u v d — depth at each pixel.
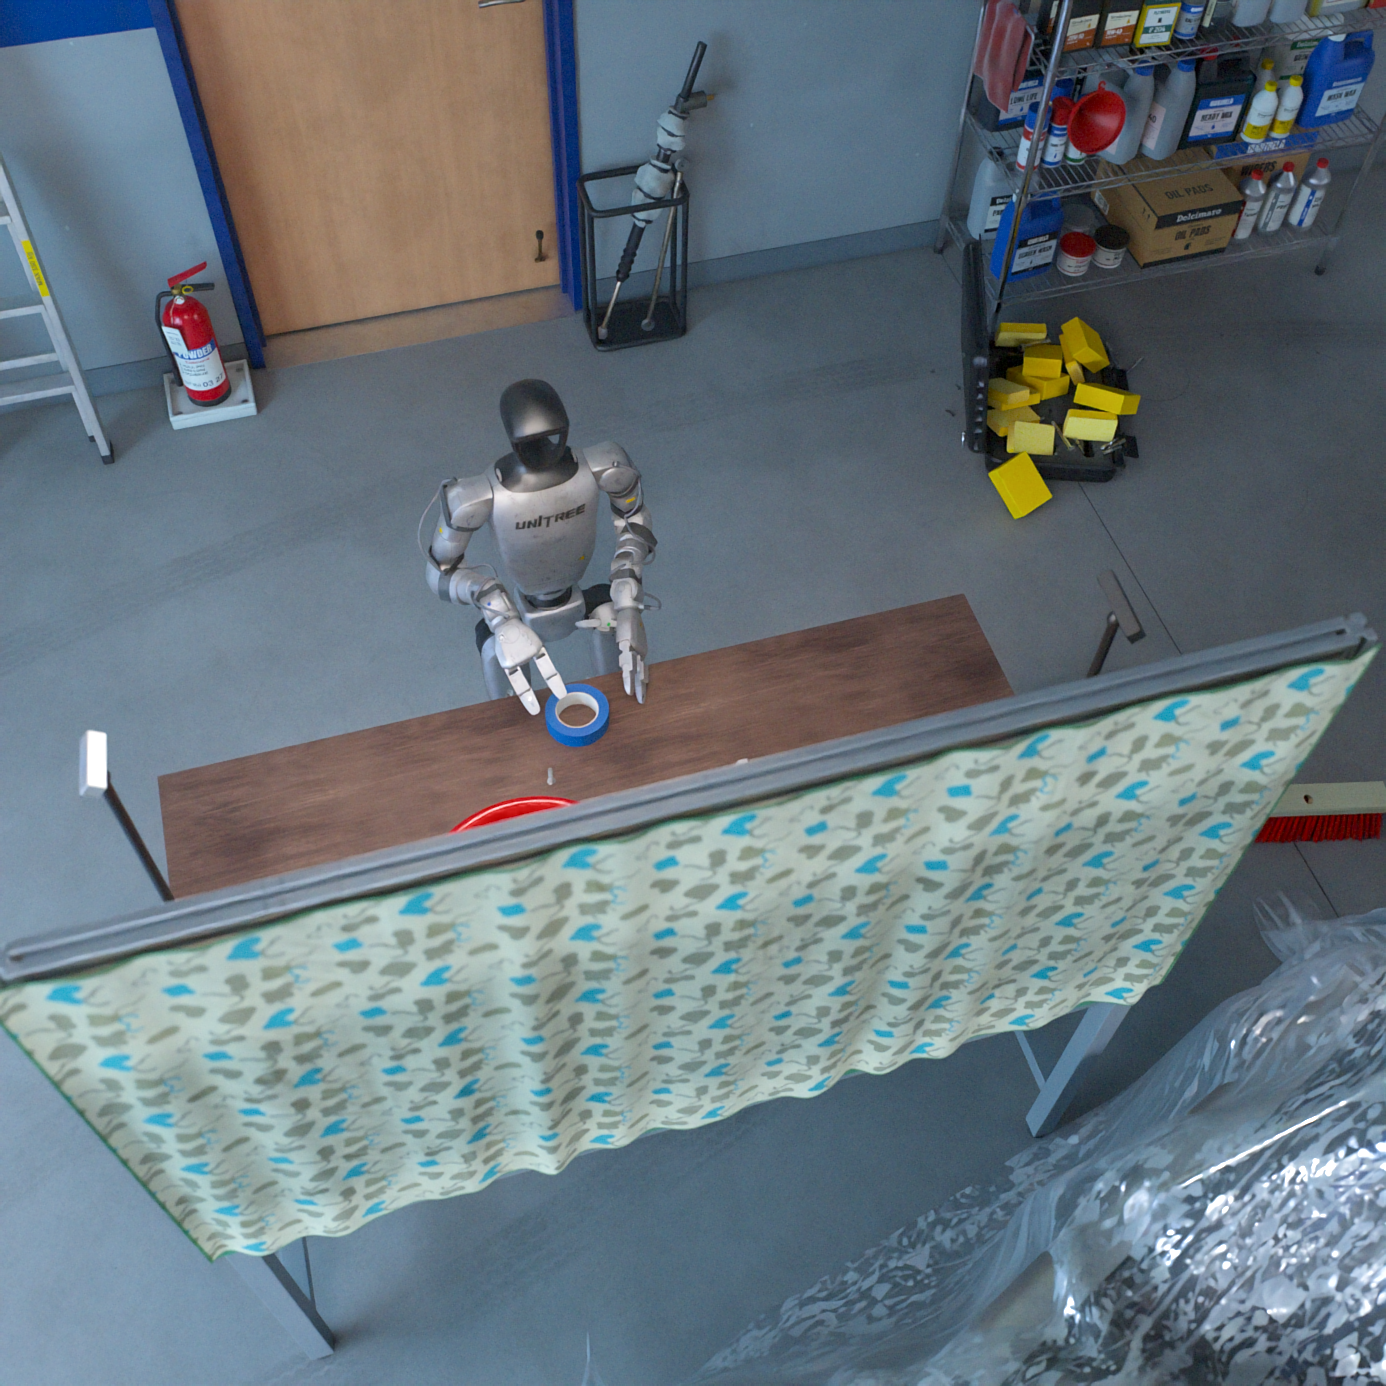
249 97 3.984
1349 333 4.810
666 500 4.290
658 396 4.529
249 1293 3.025
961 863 1.925
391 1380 2.943
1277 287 4.926
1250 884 3.648
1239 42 4.110
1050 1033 3.408
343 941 1.627
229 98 3.970
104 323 4.259
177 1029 1.669
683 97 4.159
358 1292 3.034
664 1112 2.372
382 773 2.792
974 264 4.229
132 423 4.384
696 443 4.423
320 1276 3.049
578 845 1.618
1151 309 4.840
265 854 2.687
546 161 4.417
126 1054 1.661
